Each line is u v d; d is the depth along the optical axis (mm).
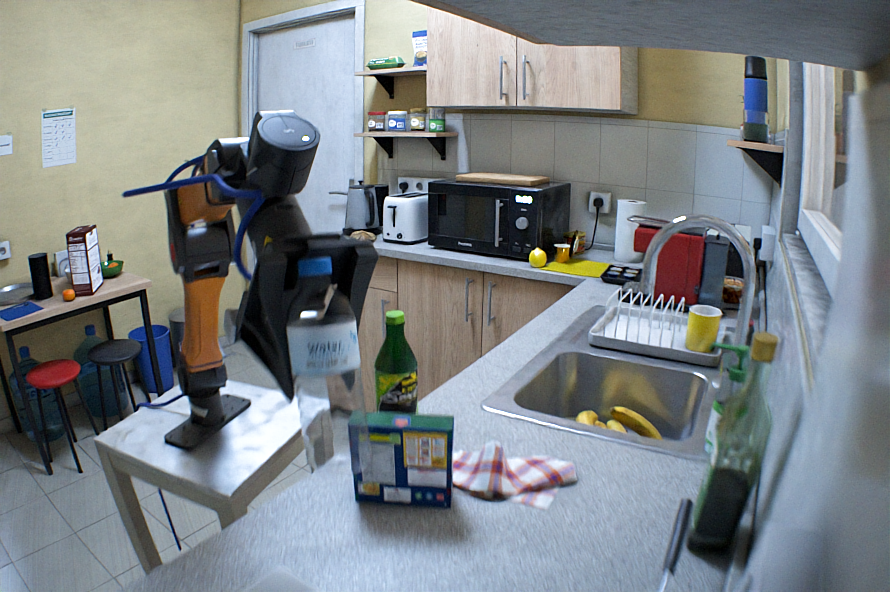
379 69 2489
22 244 2176
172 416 948
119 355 2167
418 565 590
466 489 740
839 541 212
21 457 1954
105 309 2611
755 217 1886
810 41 281
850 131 375
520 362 1175
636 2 276
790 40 294
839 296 389
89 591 1305
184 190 686
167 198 712
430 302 2203
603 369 1203
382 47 2616
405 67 2355
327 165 3046
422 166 2640
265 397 1053
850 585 166
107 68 2423
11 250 2122
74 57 2227
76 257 2000
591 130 2172
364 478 698
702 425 874
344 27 2781
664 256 1465
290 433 927
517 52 1960
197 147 3071
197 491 763
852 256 353
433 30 2119
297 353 419
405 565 589
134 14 2471
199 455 832
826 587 200
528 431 898
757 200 1867
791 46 312
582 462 800
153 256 2924
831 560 212
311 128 475
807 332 609
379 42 2618
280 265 412
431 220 2199
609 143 2145
